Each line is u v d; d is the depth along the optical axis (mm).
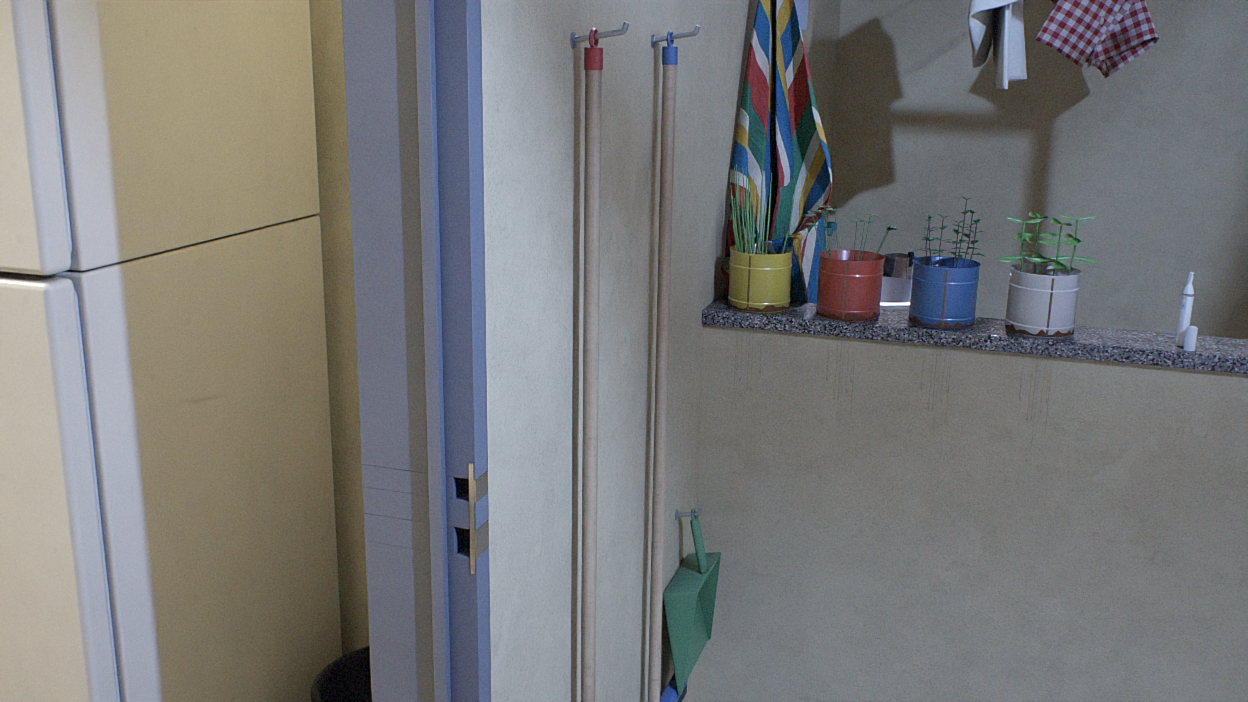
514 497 1488
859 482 2347
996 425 2236
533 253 1471
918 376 2260
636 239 1881
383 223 1323
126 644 1769
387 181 1309
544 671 1658
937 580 2346
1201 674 2230
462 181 1281
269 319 2040
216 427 1927
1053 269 2164
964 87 3679
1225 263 3571
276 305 2056
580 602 1783
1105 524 2218
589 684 1749
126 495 1738
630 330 1897
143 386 1751
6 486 1666
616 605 1969
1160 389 2130
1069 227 3683
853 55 3759
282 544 2144
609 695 1980
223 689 2014
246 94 1919
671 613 2248
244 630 2056
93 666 1708
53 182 1548
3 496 1672
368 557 1440
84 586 1675
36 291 1565
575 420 1683
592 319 1606
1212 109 3482
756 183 2447
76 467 1636
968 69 3663
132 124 1677
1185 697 2250
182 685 1906
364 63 1283
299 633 2228
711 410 2407
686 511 2385
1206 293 3608
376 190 1316
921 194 3797
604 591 1896
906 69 3719
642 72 1829
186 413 1851
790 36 2463
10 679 1758
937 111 3721
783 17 2456
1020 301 2180
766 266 2302
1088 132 3601
